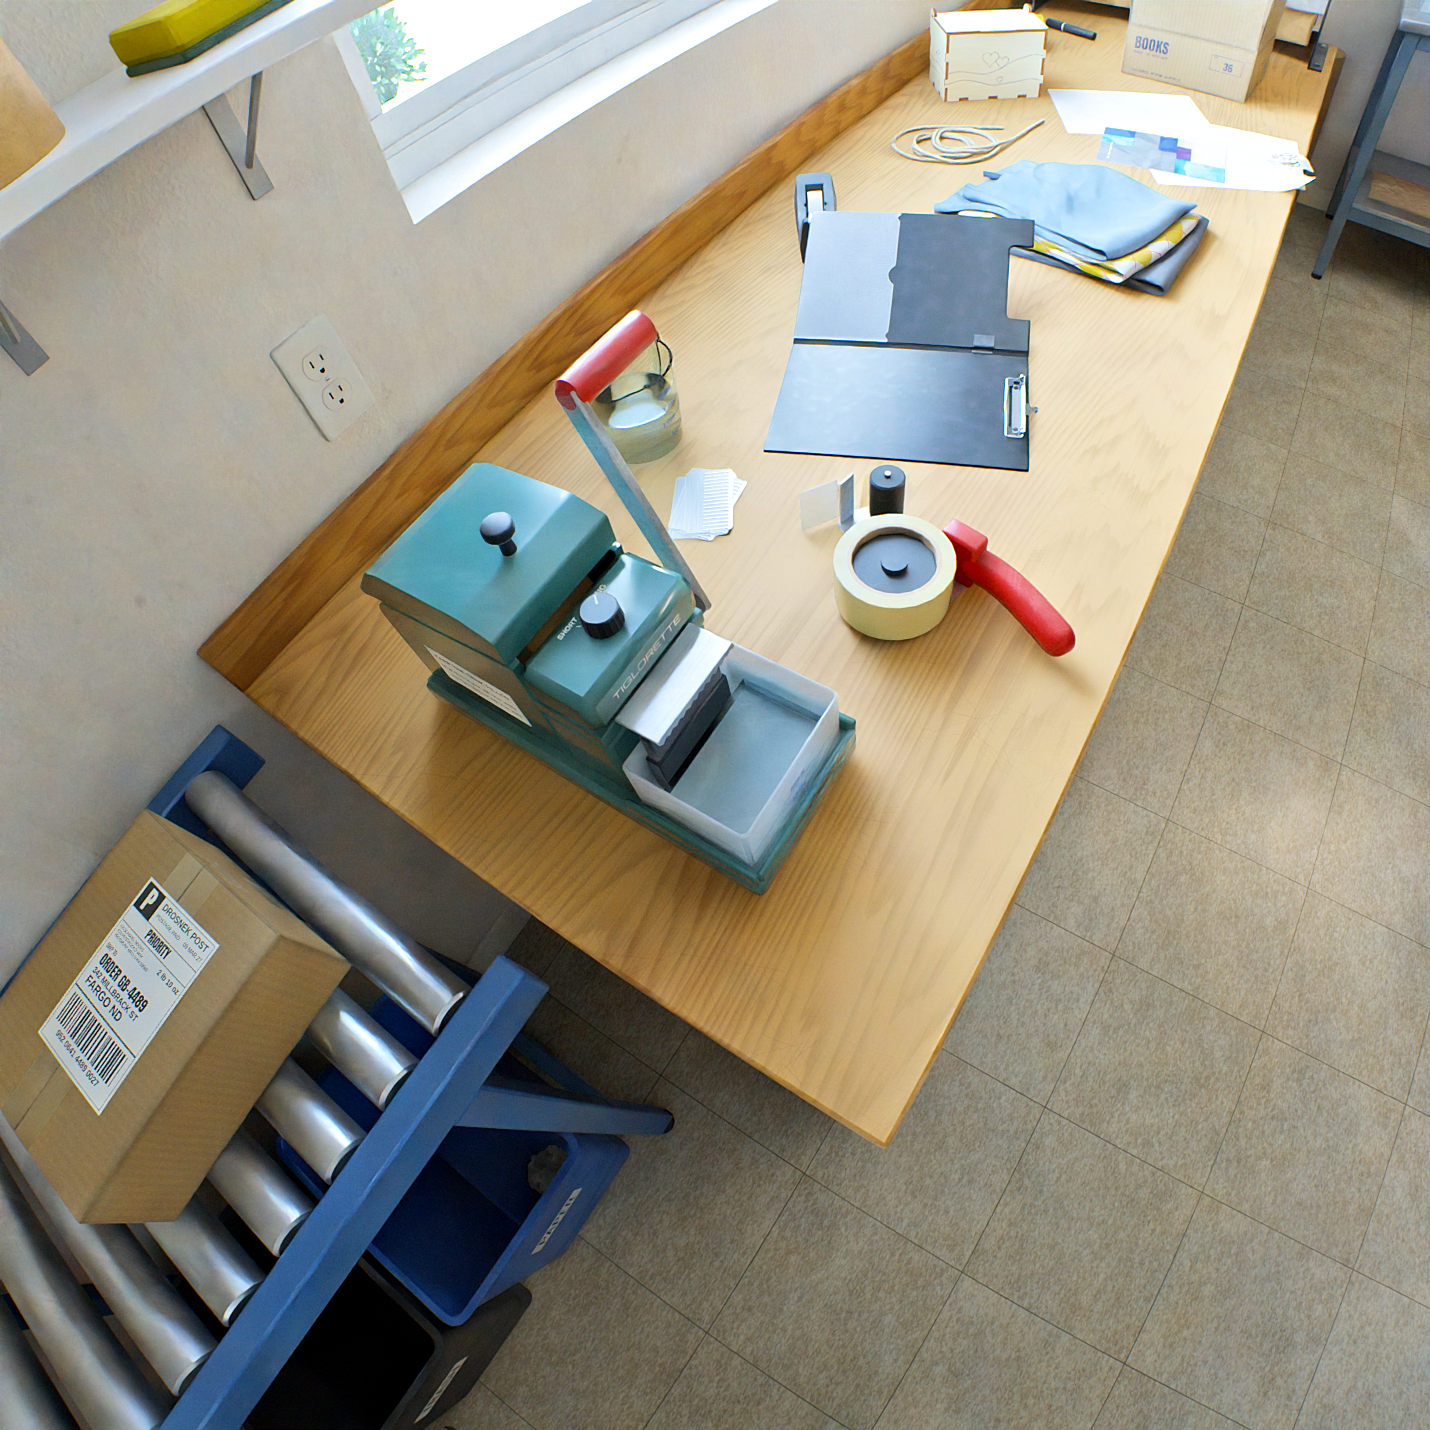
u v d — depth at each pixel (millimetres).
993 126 1197
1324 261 2251
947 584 656
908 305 909
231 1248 520
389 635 778
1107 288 935
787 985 563
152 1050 489
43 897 666
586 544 537
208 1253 507
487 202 786
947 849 599
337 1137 547
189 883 553
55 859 666
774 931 584
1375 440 1920
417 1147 564
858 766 644
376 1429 923
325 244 659
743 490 817
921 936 568
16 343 473
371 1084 563
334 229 659
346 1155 543
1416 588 1669
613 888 616
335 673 762
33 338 484
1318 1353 987
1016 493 772
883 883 592
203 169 535
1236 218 1005
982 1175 1218
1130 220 971
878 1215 1208
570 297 930
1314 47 1269
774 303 986
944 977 551
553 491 550
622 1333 1154
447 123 783
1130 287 928
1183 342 868
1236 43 1141
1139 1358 1037
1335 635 1636
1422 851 1368
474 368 880
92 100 397
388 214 697
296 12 406
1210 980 1321
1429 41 1605
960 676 674
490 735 702
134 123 353
